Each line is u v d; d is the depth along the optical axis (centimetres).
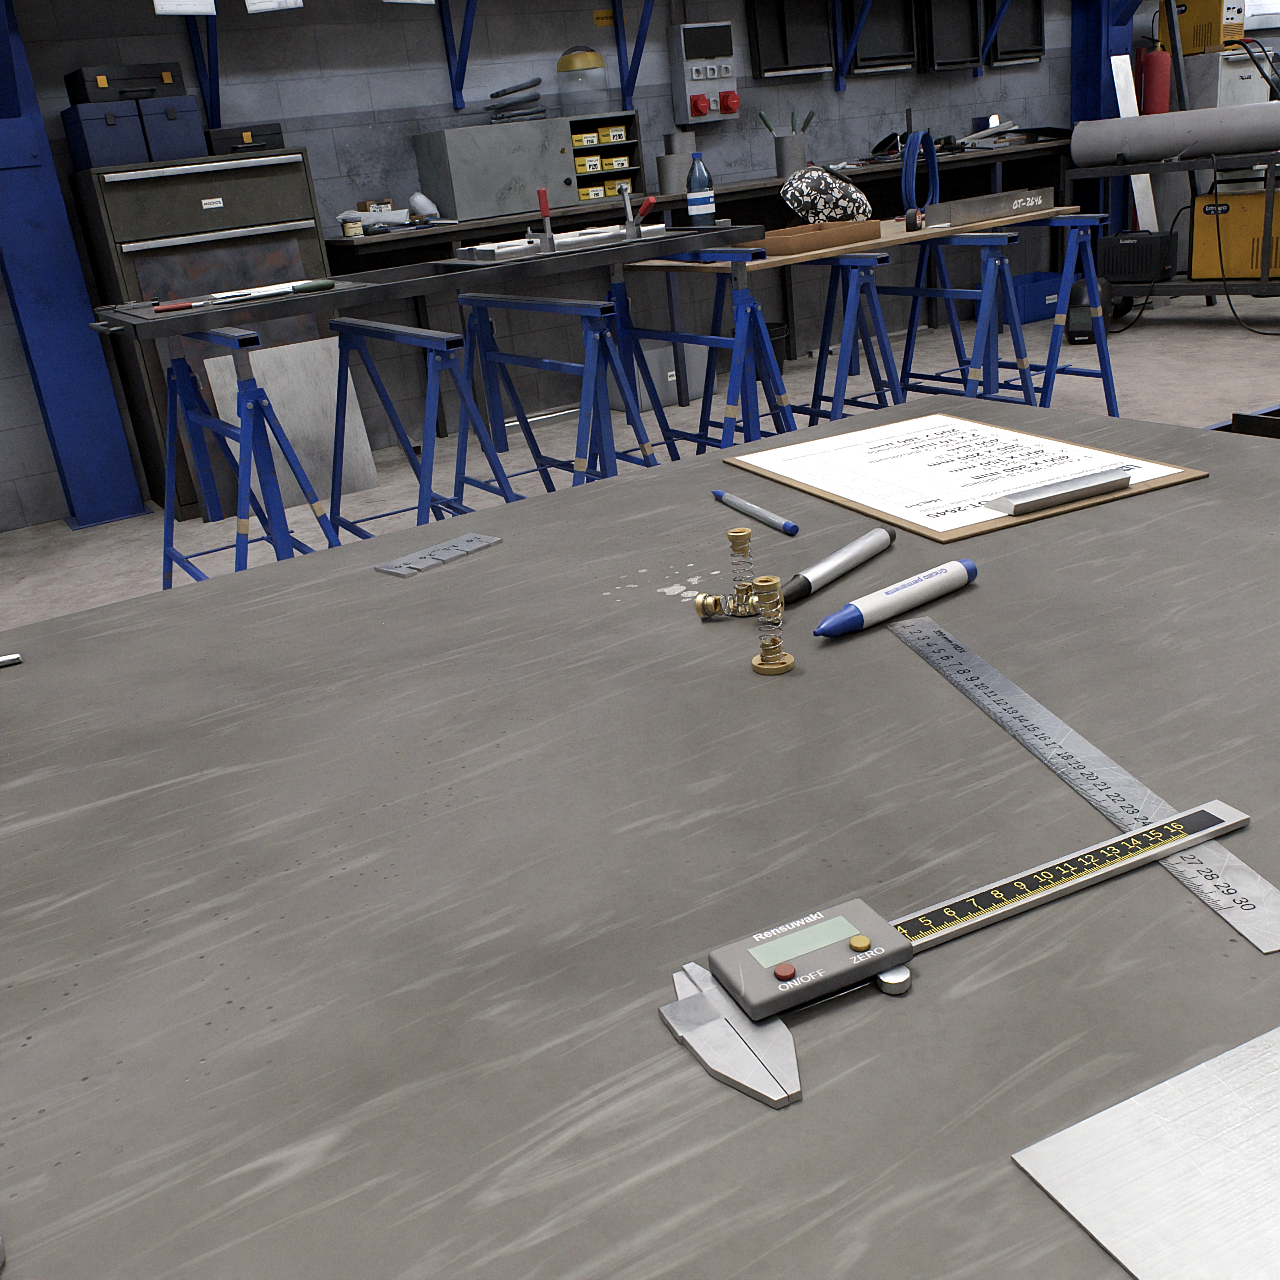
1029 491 86.0
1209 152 636.1
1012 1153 33.8
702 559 85.0
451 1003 42.6
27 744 67.9
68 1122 39.1
